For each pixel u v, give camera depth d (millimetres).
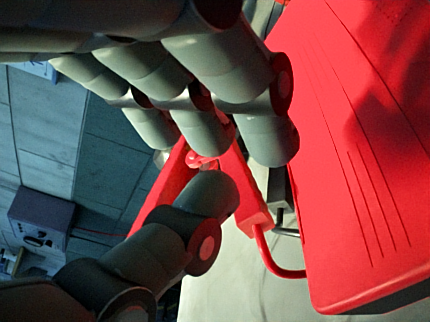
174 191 174
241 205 129
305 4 163
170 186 172
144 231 71
